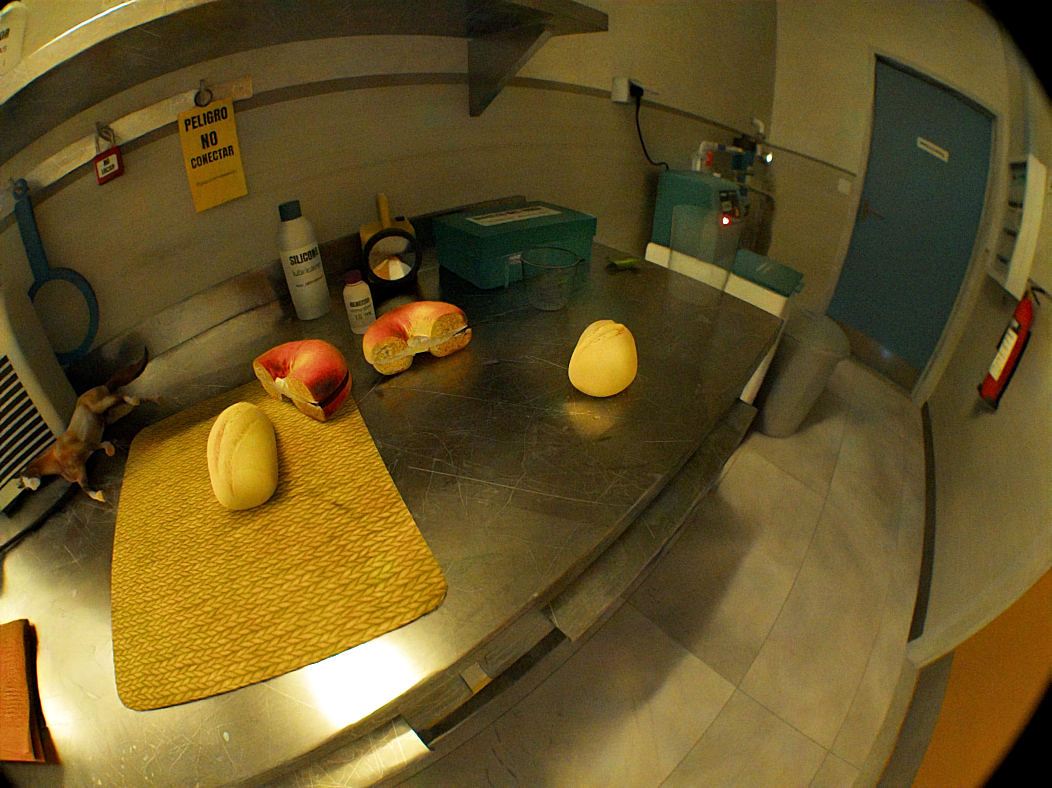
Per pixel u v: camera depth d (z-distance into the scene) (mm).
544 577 218
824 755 450
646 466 283
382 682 166
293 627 183
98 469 265
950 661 349
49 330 290
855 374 1806
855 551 956
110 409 308
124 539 208
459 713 617
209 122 326
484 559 229
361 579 213
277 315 502
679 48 845
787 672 709
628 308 484
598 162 902
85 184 253
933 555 746
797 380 1231
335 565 219
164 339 438
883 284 1582
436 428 321
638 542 282
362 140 523
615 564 269
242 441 244
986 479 560
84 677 105
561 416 329
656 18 721
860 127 1179
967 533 569
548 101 702
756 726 611
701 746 611
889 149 1134
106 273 339
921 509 994
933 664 428
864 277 1686
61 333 309
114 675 121
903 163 1098
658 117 960
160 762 87
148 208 348
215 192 386
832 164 1470
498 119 658
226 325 493
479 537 242
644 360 392
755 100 1368
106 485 251
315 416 321
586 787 577
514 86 632
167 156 331
